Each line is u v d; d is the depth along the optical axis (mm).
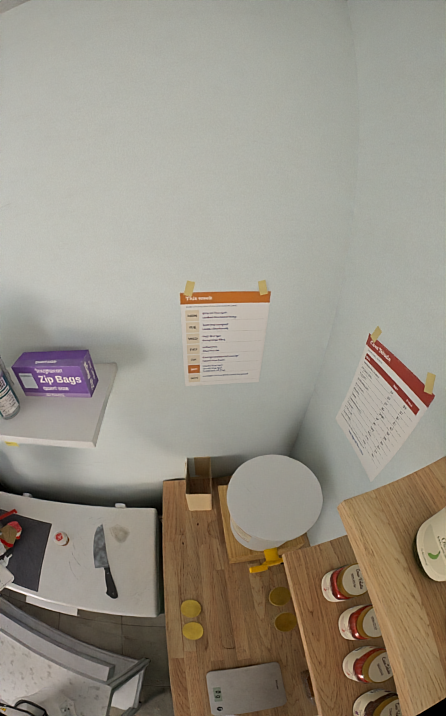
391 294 406
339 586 252
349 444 562
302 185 442
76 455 857
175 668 326
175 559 686
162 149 382
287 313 611
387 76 211
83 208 423
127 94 304
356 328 536
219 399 747
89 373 516
